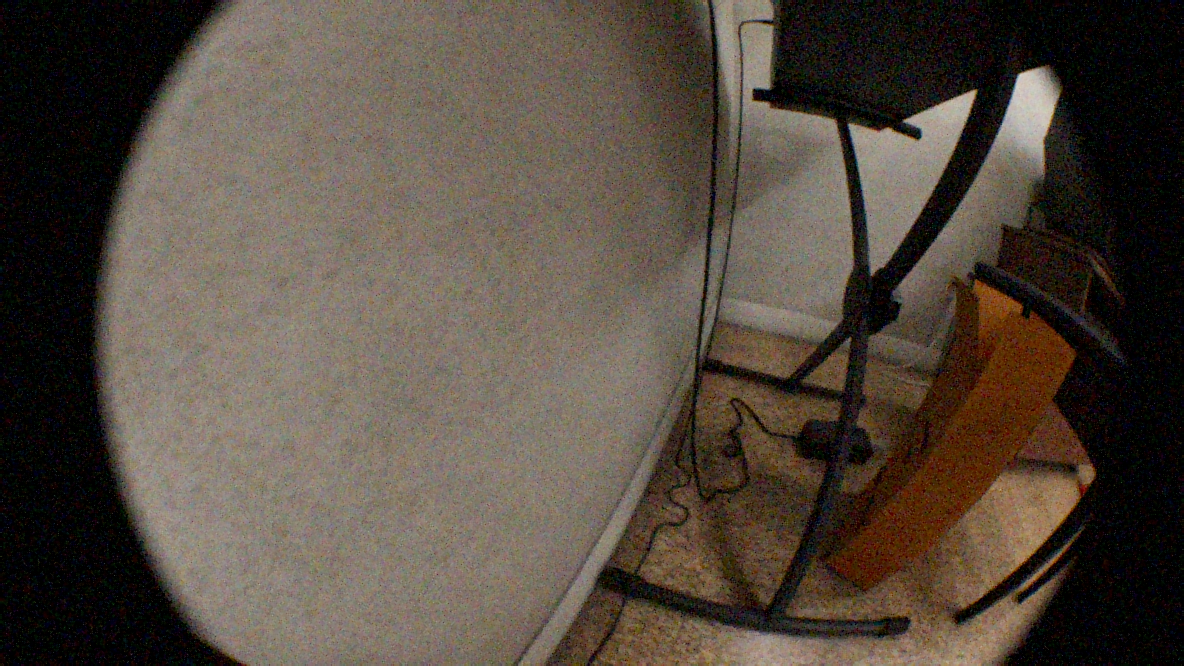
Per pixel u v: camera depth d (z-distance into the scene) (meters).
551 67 0.092
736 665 0.211
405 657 0.066
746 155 0.837
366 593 0.058
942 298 0.674
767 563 0.347
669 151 0.249
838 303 0.897
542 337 0.139
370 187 0.053
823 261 0.869
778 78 0.399
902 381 0.746
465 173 0.078
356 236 0.054
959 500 0.155
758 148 0.809
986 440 0.135
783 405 0.688
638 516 0.445
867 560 0.257
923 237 0.191
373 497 0.067
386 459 0.072
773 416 0.654
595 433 0.232
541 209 0.116
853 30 0.163
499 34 0.065
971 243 0.538
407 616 0.073
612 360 0.230
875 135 0.599
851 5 0.119
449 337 0.089
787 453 0.549
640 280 0.249
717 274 0.988
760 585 0.316
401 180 0.060
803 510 0.423
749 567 0.346
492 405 0.115
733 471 0.521
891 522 0.232
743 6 0.561
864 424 0.597
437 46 0.050
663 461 0.551
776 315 1.013
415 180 0.064
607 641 0.260
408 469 0.080
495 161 0.087
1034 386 0.084
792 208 0.847
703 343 0.850
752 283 1.017
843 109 0.400
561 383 0.165
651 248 0.258
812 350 0.938
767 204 0.879
